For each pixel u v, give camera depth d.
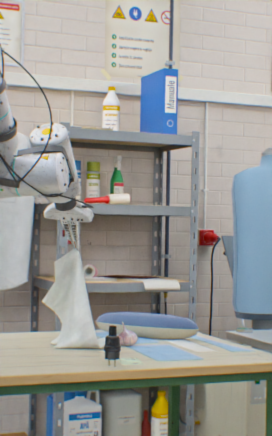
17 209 3.696
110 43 4.200
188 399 3.834
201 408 3.929
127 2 4.236
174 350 2.239
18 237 3.683
